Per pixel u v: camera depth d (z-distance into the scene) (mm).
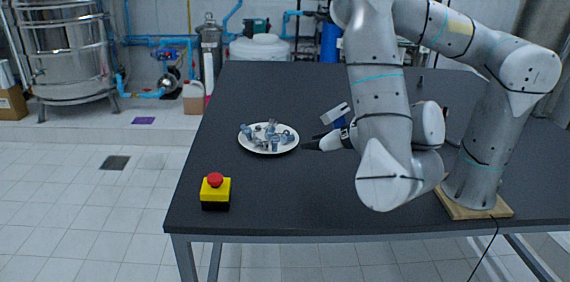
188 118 2638
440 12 647
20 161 2234
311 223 751
